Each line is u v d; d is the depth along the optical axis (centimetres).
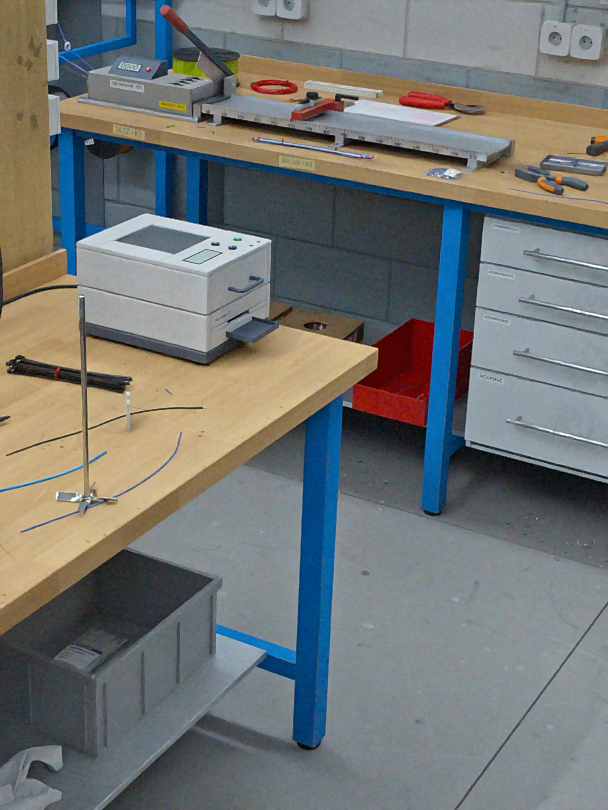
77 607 297.8
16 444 227.2
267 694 316.4
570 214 338.0
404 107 416.4
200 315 253.2
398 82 429.1
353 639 336.8
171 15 373.9
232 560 366.6
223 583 356.7
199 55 429.6
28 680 263.1
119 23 472.9
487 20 413.1
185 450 227.5
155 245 277.6
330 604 288.7
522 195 342.6
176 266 251.9
